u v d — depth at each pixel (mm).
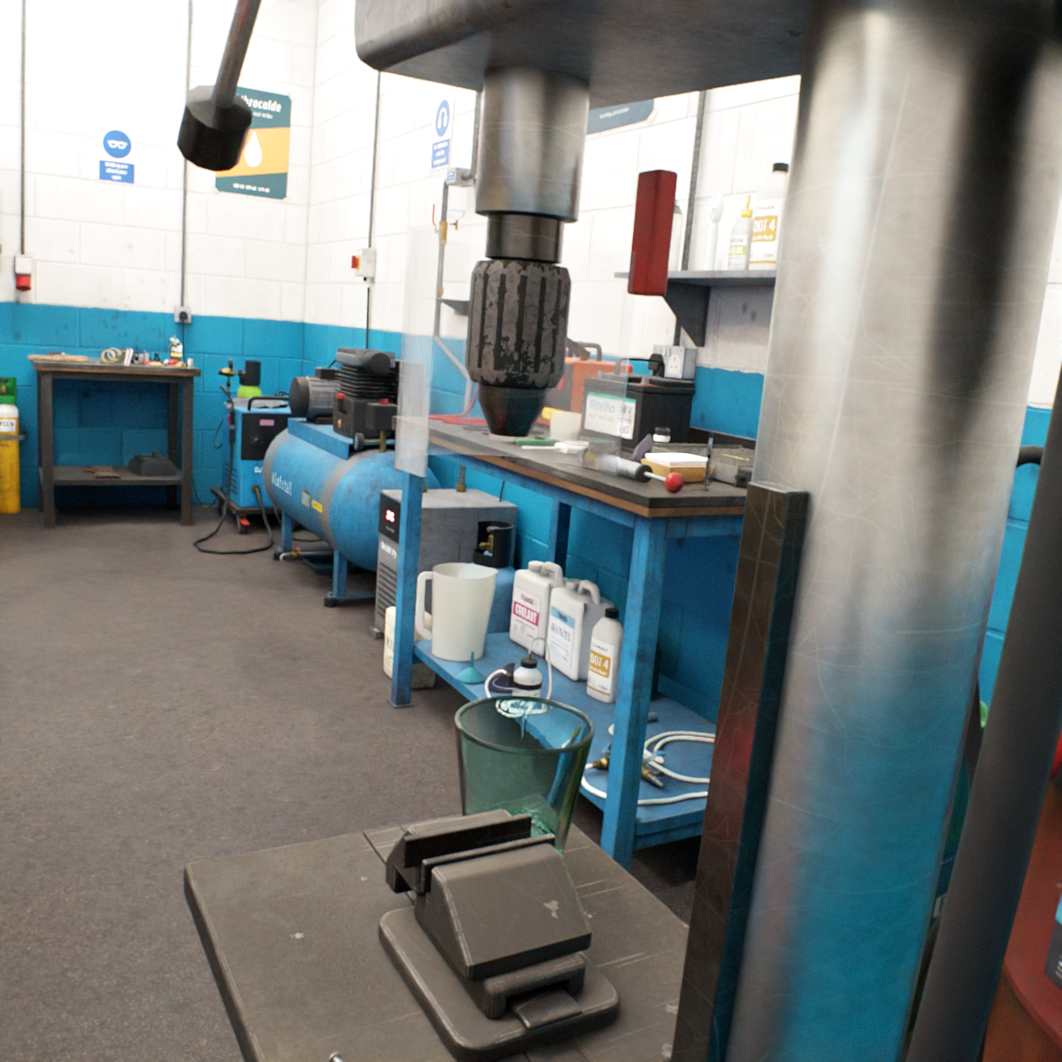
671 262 2610
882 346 236
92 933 1821
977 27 218
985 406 238
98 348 5381
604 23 327
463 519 3432
